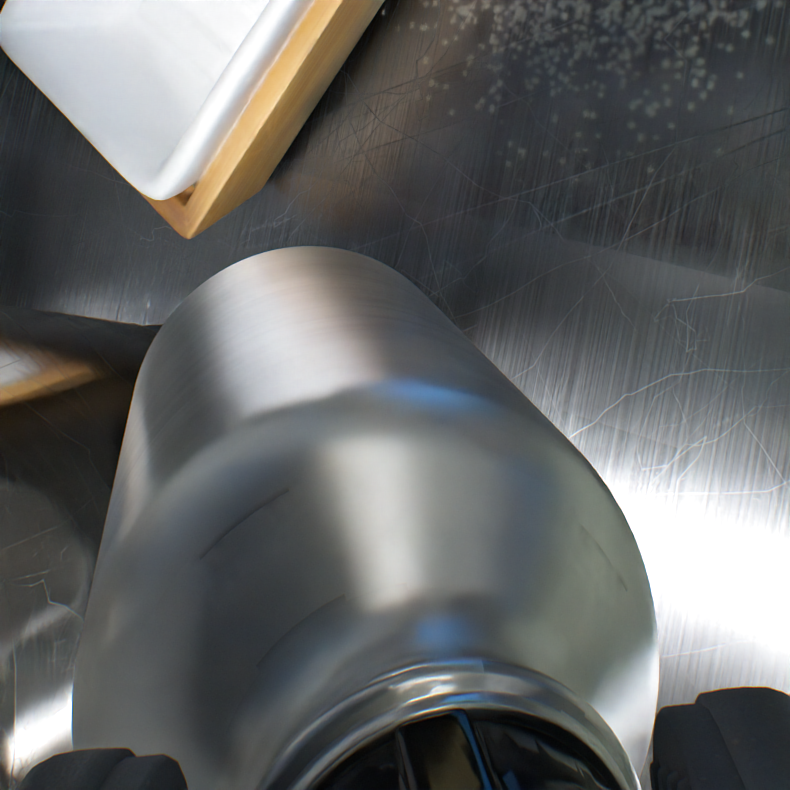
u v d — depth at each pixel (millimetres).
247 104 292
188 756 104
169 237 345
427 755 84
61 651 194
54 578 197
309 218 323
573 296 284
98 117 301
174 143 300
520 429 126
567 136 291
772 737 77
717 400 264
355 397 123
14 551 191
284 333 154
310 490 113
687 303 270
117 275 352
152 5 327
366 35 324
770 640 250
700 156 275
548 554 116
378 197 314
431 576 108
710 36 278
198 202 294
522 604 110
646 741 123
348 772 87
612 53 289
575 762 89
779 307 261
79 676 116
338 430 118
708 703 83
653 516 266
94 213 360
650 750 258
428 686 92
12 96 385
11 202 378
